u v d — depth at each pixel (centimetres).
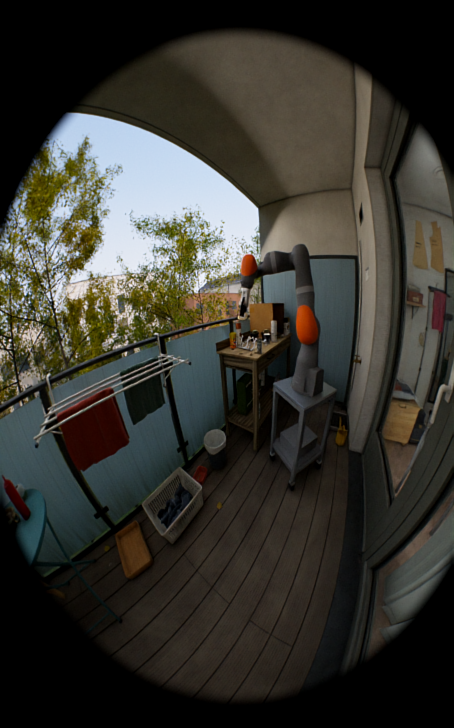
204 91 34.2
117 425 53.4
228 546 76.1
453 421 15.3
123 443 56.1
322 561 56.8
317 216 158.4
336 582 42.6
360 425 118.0
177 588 48.8
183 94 32.5
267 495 108.9
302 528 80.2
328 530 73.0
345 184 112.1
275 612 38.5
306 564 58.6
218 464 133.1
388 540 32.2
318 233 165.9
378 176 51.6
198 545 75.6
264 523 88.9
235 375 189.6
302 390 100.0
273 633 28.6
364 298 126.3
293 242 191.7
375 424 99.3
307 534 75.5
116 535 62.0
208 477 127.4
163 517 82.0
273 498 105.8
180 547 72.5
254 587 52.6
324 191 138.9
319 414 191.2
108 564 44.3
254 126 67.9
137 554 59.5
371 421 109.7
